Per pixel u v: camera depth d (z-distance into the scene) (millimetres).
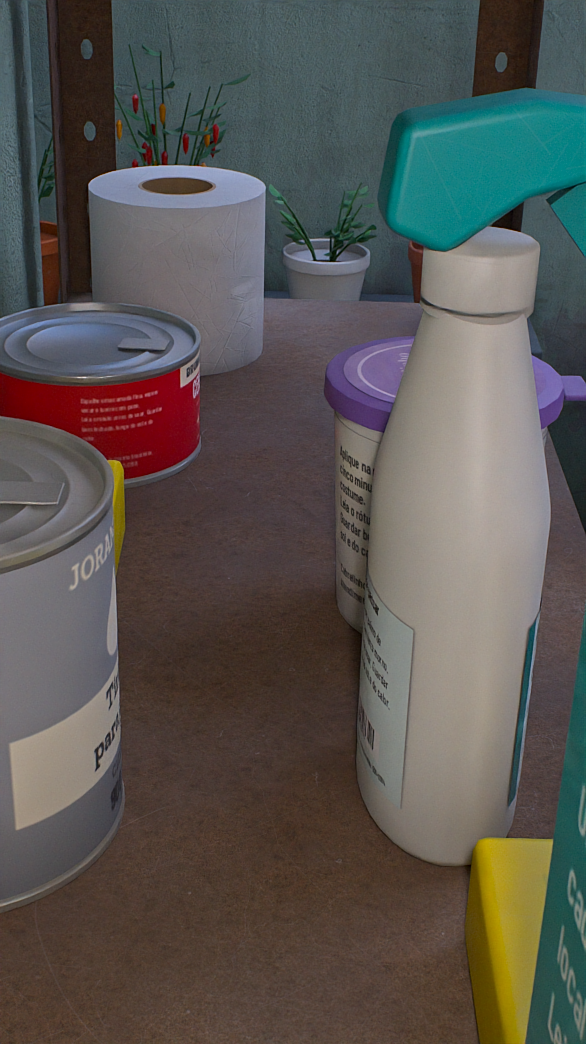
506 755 436
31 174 926
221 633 574
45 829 423
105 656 427
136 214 789
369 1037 387
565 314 2436
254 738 510
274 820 469
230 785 485
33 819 418
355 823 468
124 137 2315
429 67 2256
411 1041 386
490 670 414
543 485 410
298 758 500
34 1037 384
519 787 488
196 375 709
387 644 431
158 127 2306
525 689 432
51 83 873
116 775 454
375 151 2317
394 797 447
